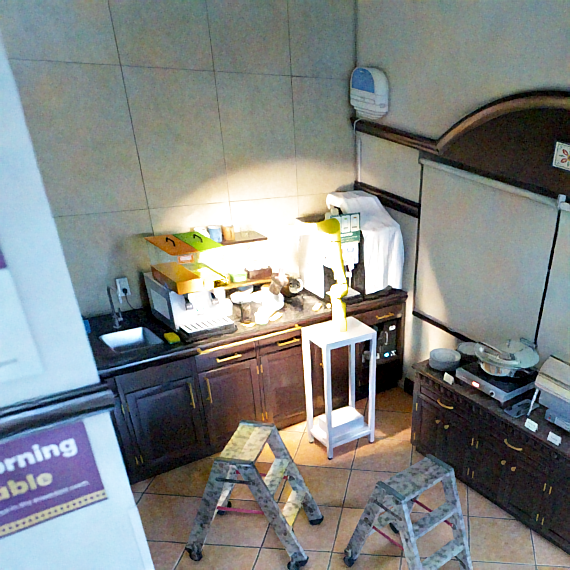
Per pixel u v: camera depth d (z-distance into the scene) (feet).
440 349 14.467
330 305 15.135
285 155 14.682
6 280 5.614
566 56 11.260
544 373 12.428
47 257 5.815
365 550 12.778
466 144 13.428
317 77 14.354
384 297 16.199
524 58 11.841
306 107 14.499
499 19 11.893
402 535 10.810
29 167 5.390
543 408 13.368
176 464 14.136
